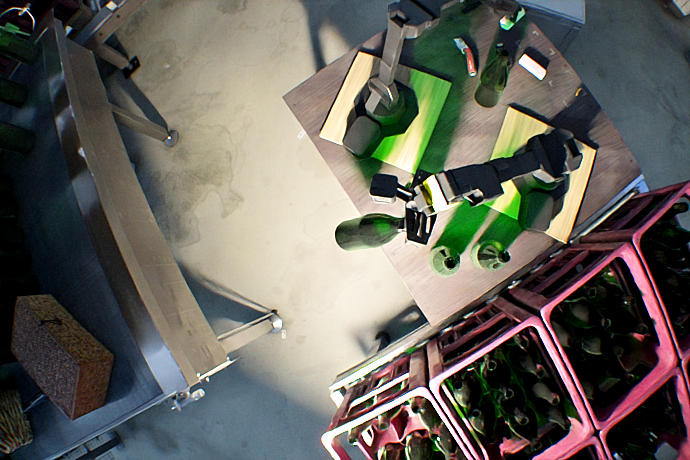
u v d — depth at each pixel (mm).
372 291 1840
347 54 1231
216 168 2026
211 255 2018
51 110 899
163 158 2106
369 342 1836
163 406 2078
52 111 897
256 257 1963
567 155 675
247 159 1989
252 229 1972
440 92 1150
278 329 1919
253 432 1950
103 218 826
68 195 860
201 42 2088
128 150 2171
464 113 1149
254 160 1981
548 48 1088
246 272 1973
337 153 1229
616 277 868
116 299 811
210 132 2043
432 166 1167
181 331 919
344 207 1878
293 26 1964
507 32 1119
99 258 826
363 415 837
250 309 1964
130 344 801
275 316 1923
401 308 1810
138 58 2196
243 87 2011
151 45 2177
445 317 1148
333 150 1232
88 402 747
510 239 1113
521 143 1096
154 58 2163
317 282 1895
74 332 785
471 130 1144
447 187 587
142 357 793
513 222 1112
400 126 1166
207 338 1007
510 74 1118
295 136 1938
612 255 725
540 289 916
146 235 1014
